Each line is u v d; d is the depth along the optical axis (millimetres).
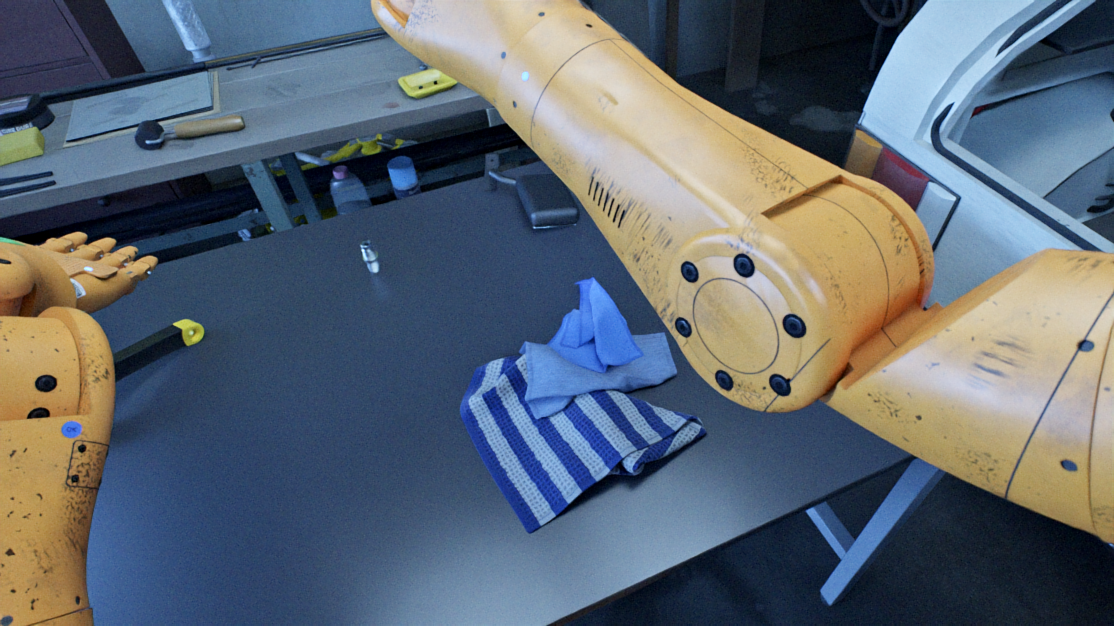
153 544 663
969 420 195
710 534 643
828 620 1236
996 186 1019
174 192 2054
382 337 857
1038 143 1339
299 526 669
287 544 656
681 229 267
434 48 368
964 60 1043
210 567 642
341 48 1355
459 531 657
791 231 242
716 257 252
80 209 1980
